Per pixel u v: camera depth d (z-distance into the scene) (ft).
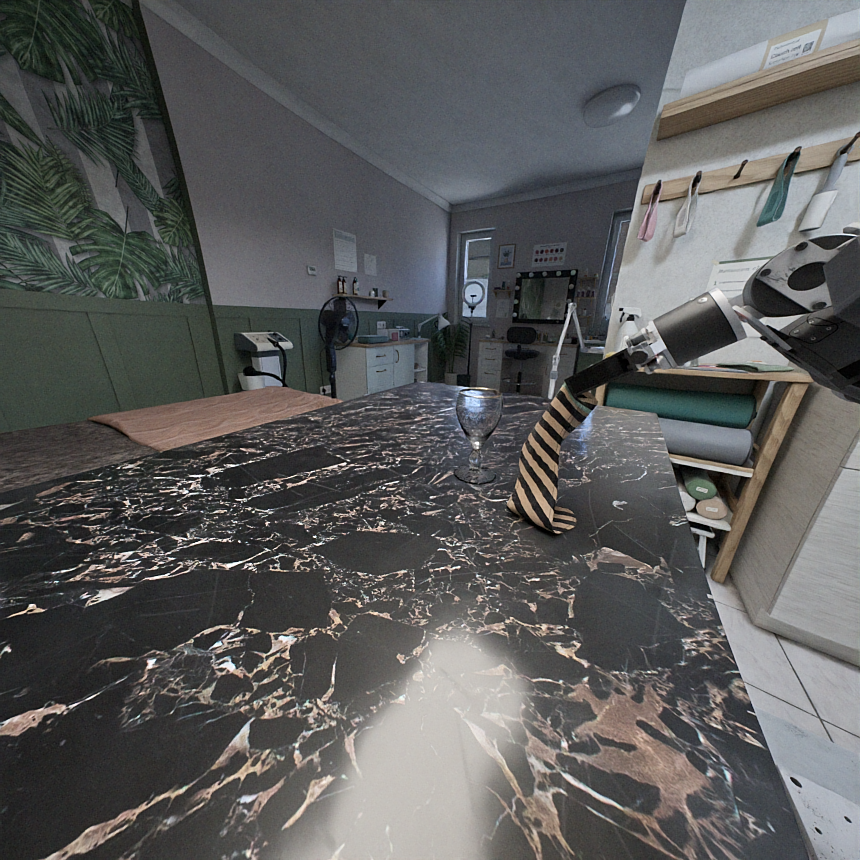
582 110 8.488
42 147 5.512
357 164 10.312
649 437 2.351
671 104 3.914
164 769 0.610
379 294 12.307
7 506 1.396
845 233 0.870
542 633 0.855
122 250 6.351
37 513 1.346
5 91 5.208
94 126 5.906
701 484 4.321
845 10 3.582
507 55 6.861
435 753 0.622
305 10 6.117
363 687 0.723
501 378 14.936
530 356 12.469
